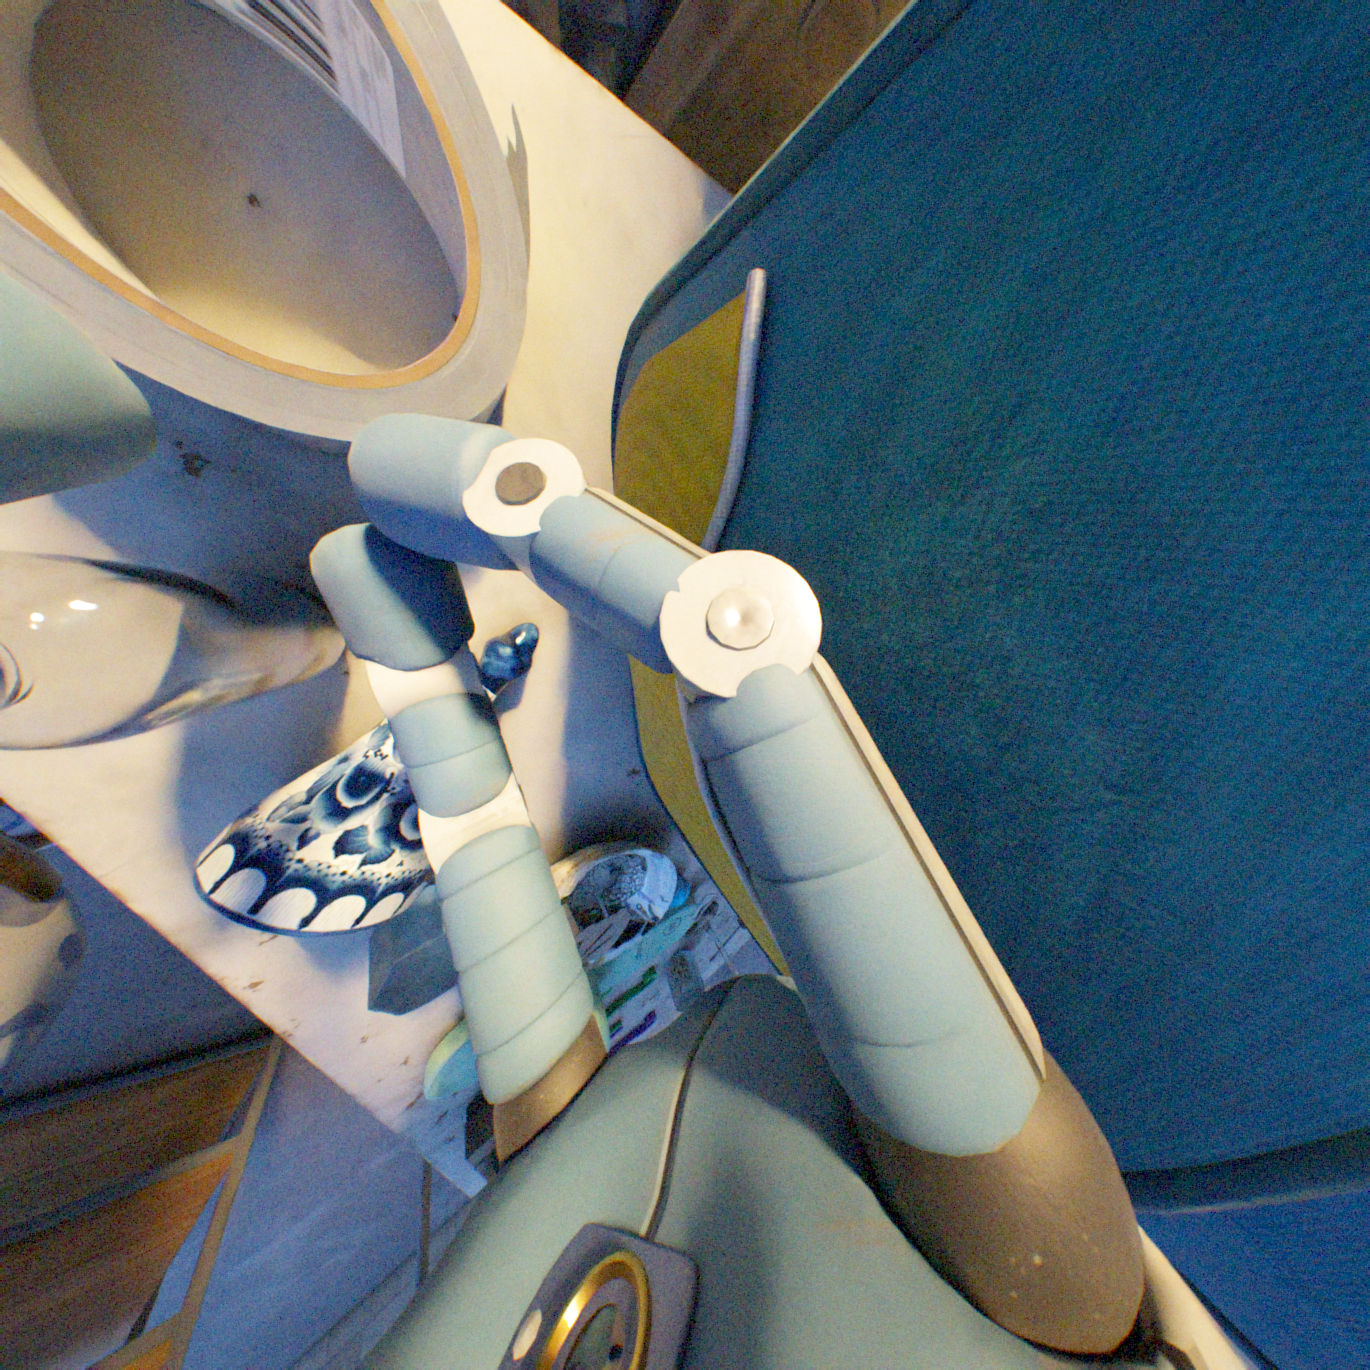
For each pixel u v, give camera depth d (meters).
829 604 0.065
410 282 0.109
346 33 0.075
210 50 0.079
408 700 0.060
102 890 0.609
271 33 0.080
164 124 0.079
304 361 0.103
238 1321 1.186
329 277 0.100
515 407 0.136
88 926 0.616
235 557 0.109
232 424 0.100
